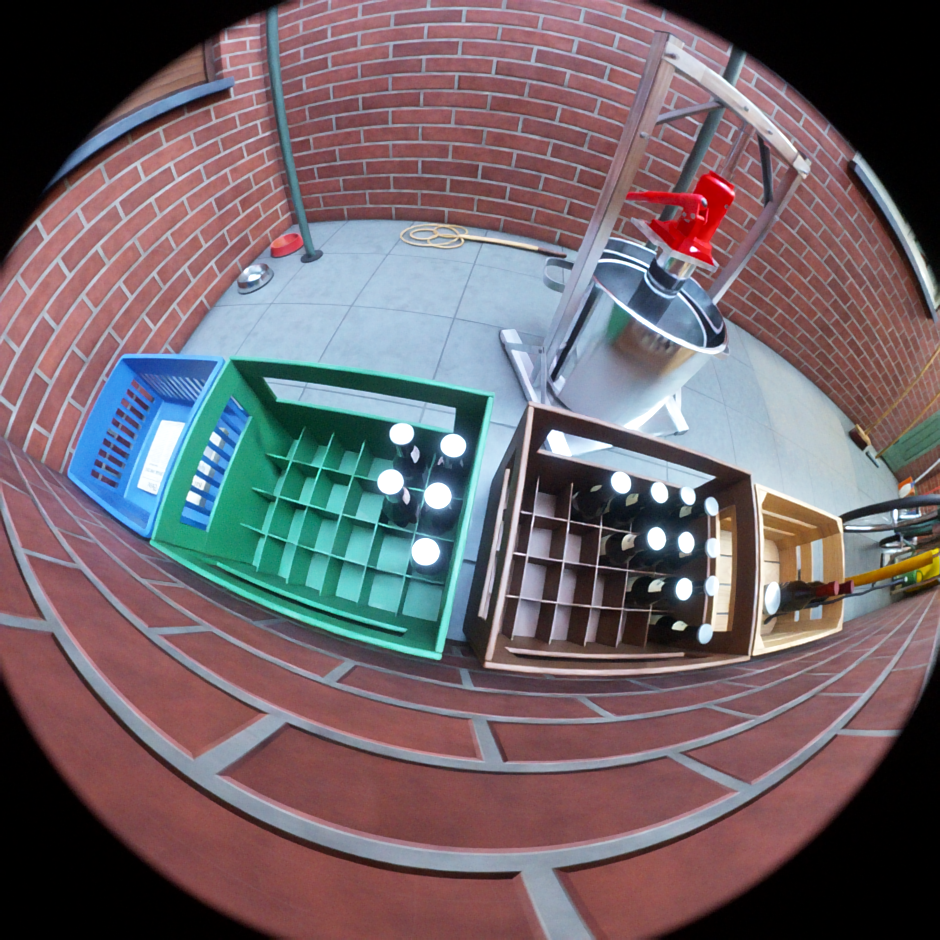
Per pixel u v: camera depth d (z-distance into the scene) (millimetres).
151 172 229
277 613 334
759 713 123
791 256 554
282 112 330
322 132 583
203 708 79
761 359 956
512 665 270
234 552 468
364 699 170
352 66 318
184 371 482
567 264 522
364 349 739
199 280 671
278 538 481
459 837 53
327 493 582
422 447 546
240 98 267
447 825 60
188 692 83
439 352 749
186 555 295
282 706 119
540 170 719
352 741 110
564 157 646
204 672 111
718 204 237
